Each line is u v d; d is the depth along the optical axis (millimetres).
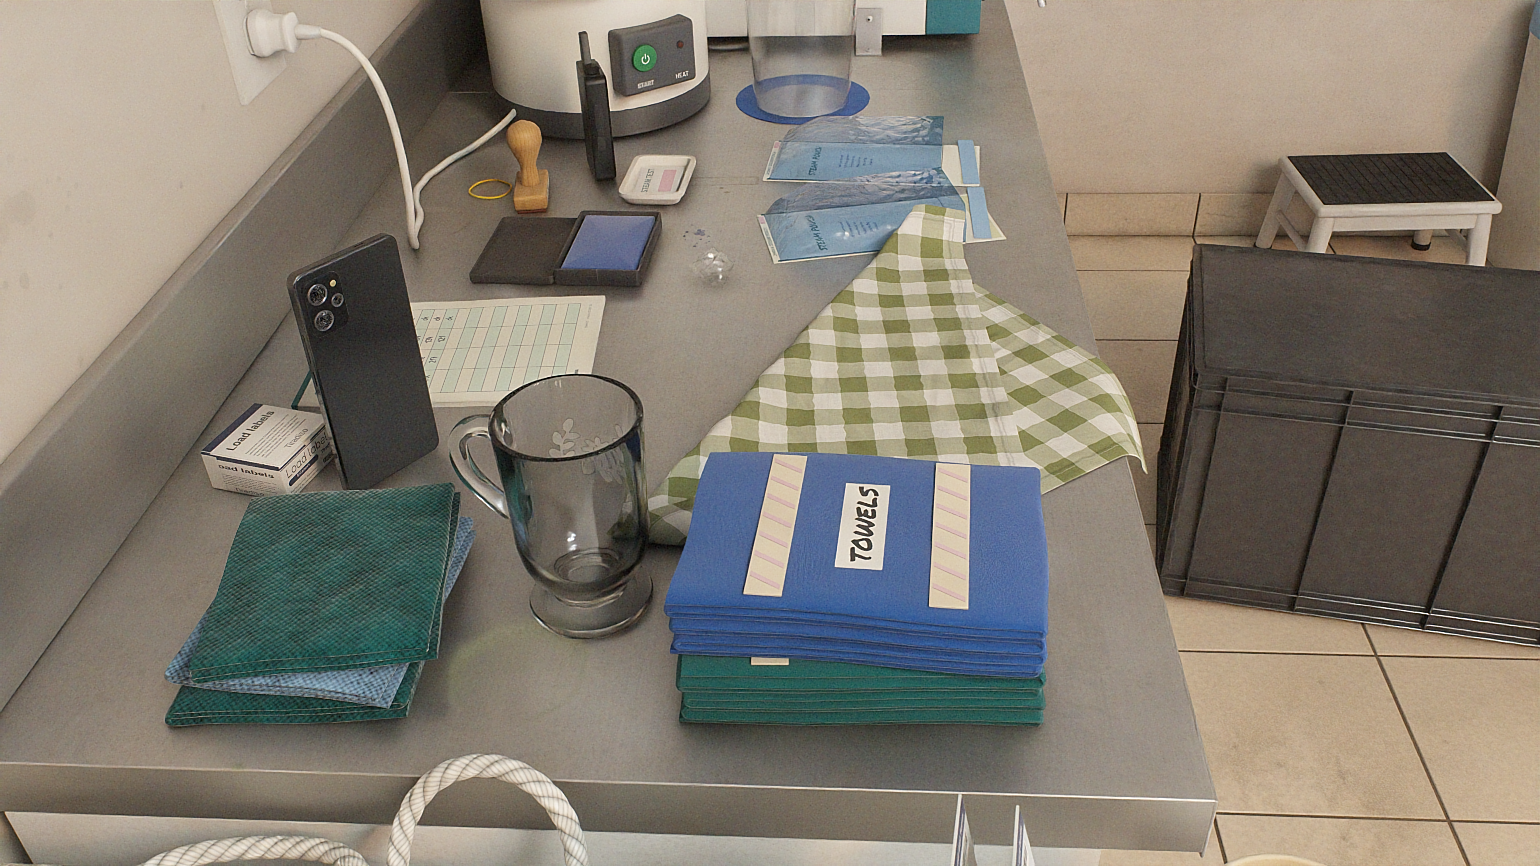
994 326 1001
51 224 770
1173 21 2781
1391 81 2824
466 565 795
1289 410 1827
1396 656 1945
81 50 797
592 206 1201
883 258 1081
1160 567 2052
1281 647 1964
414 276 1101
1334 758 1790
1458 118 2862
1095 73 2857
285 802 682
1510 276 2005
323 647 682
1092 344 979
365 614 701
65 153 783
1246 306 1957
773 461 736
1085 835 655
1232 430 1868
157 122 884
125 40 845
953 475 720
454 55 1472
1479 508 1842
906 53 1508
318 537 755
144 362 843
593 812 670
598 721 689
